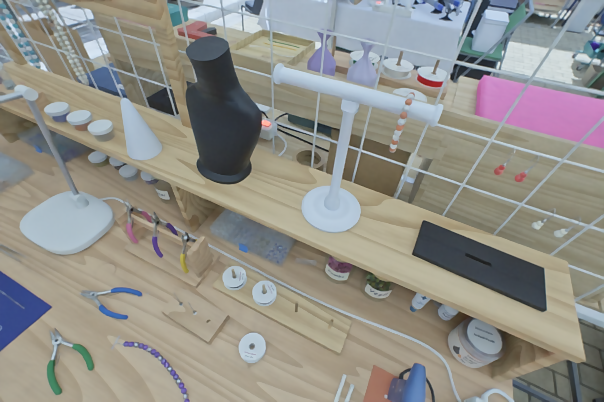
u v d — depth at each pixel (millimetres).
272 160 633
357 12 2171
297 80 389
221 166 562
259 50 770
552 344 401
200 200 712
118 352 546
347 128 409
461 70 3028
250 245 709
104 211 733
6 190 798
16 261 660
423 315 622
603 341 1344
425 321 614
